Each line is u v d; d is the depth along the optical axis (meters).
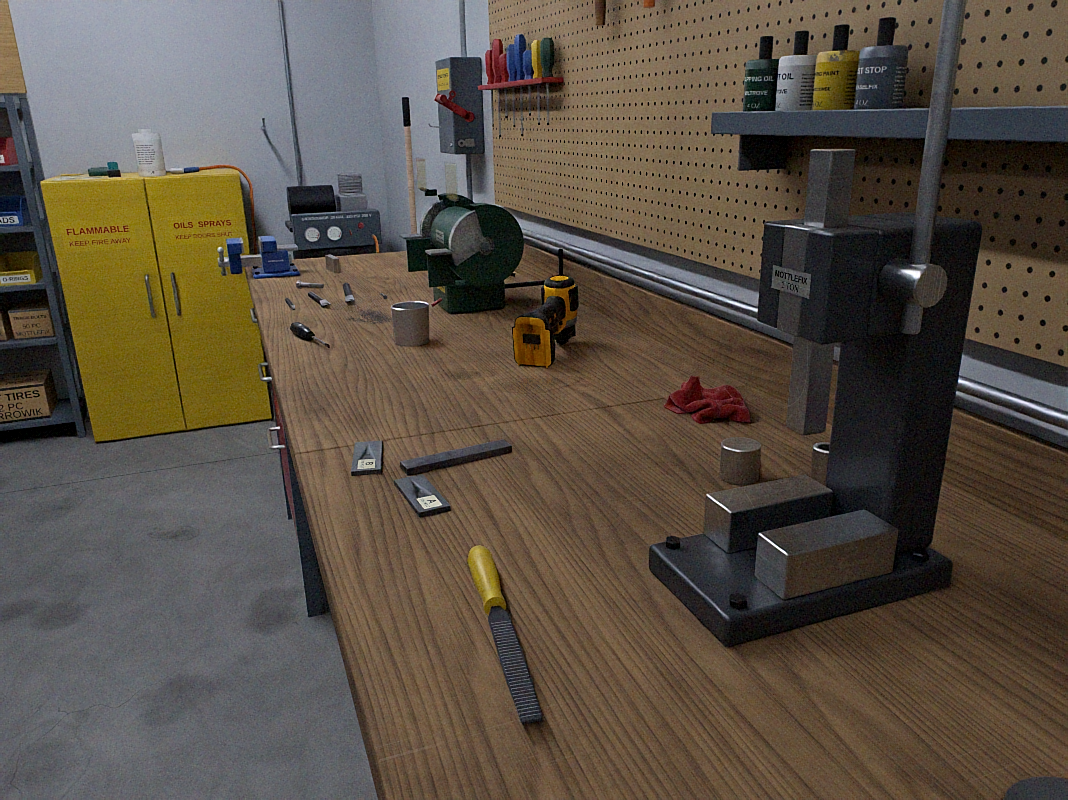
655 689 0.645
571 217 1.938
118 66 3.558
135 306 3.467
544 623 0.731
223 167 3.707
